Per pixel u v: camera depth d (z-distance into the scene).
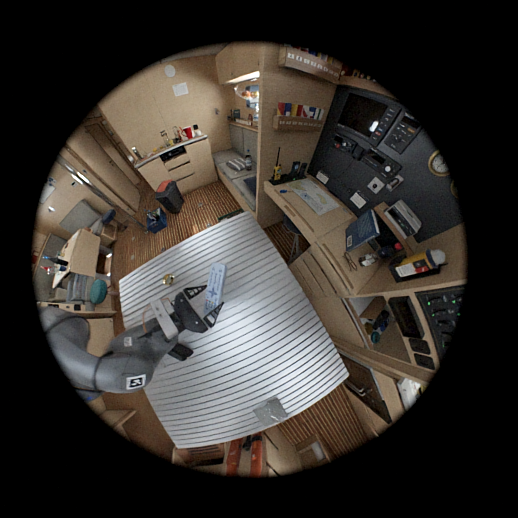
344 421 0.566
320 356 0.443
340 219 0.689
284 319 0.539
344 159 0.551
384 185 0.415
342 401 0.698
